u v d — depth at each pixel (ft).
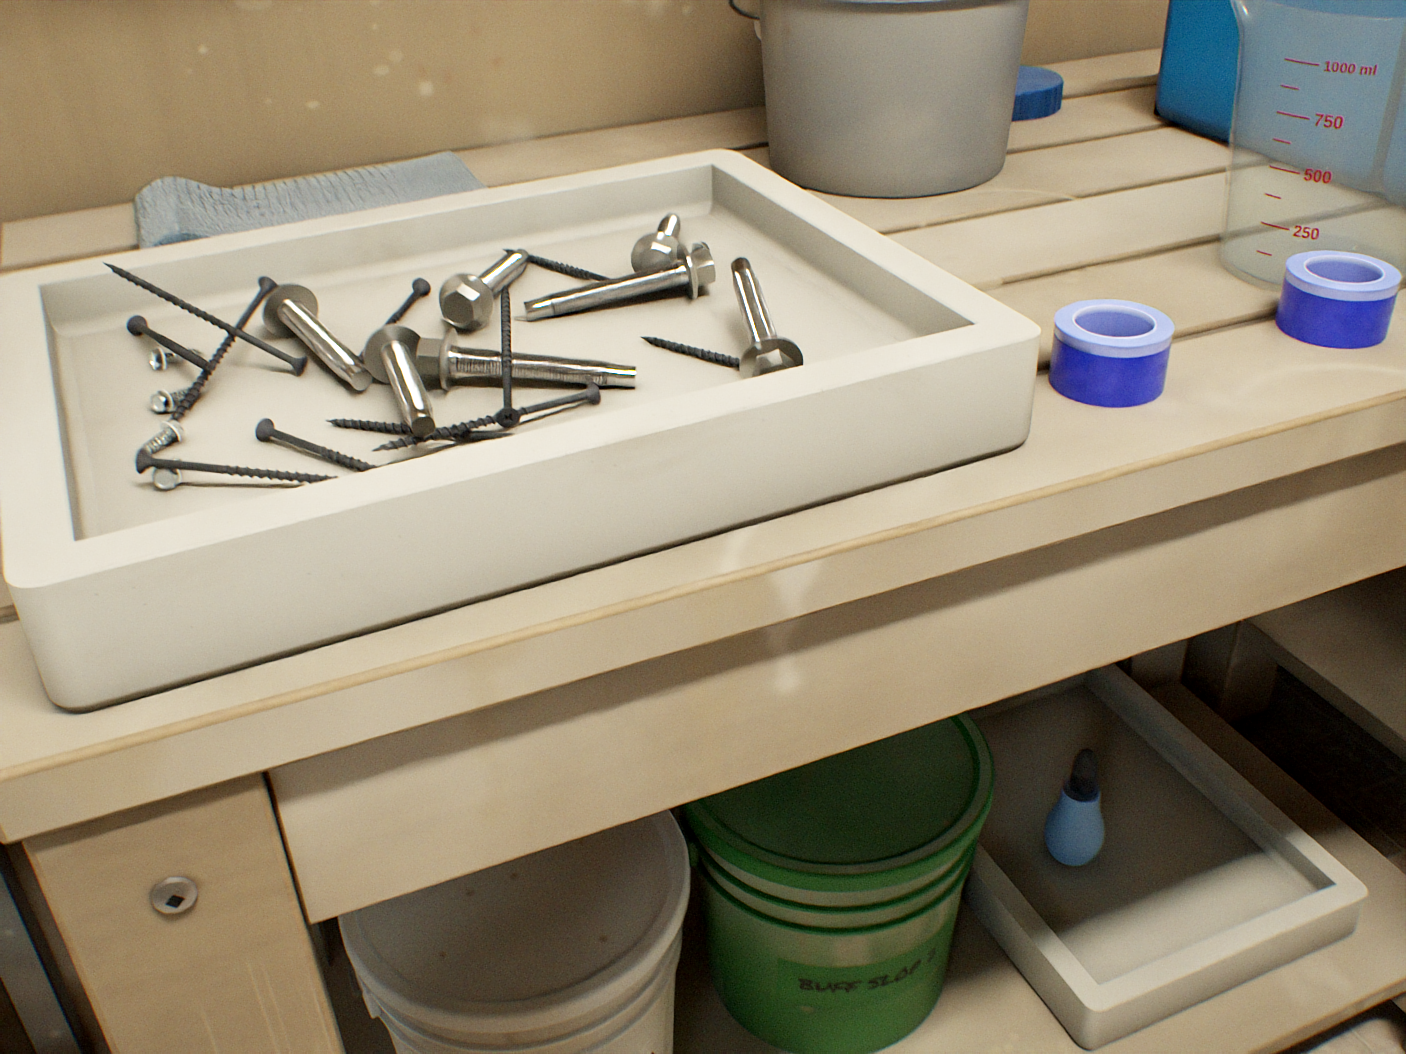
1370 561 2.272
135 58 2.866
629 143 3.233
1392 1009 4.092
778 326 2.074
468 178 2.808
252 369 2.003
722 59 3.399
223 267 2.202
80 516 1.624
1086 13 3.761
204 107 2.968
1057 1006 3.692
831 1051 3.618
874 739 1.981
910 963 3.477
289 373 1.987
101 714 1.476
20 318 1.971
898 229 2.693
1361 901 3.835
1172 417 1.980
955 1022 3.729
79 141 2.900
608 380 1.892
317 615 1.534
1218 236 2.607
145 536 1.445
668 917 3.069
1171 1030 3.681
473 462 1.560
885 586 1.781
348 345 2.065
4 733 1.454
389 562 1.542
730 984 3.670
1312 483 2.104
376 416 1.860
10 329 1.938
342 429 1.831
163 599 1.442
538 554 1.627
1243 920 3.880
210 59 2.926
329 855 1.676
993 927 3.939
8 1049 4.006
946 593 1.891
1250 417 1.973
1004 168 2.987
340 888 1.709
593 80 3.293
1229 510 2.053
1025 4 2.748
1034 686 2.070
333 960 3.978
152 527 1.460
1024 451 1.908
